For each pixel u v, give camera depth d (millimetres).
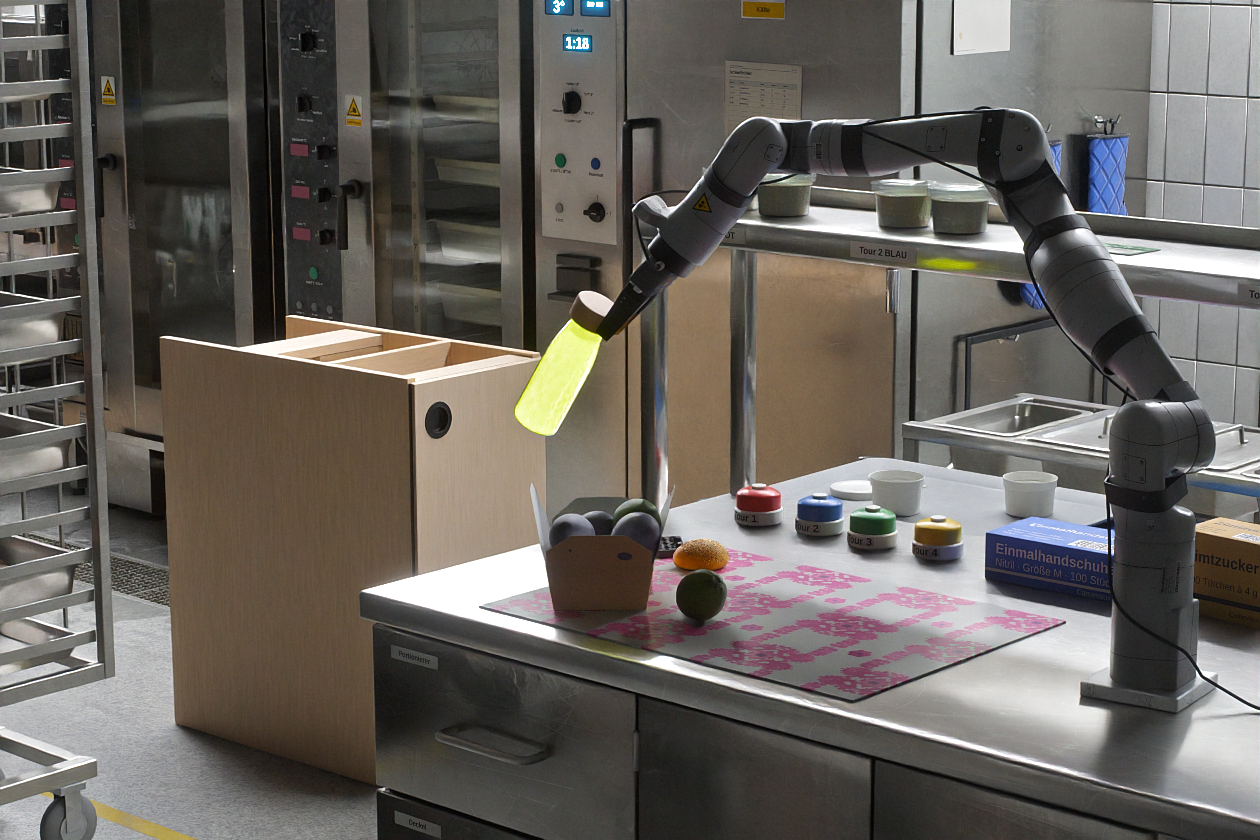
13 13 7957
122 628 6613
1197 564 3399
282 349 5576
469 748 3389
